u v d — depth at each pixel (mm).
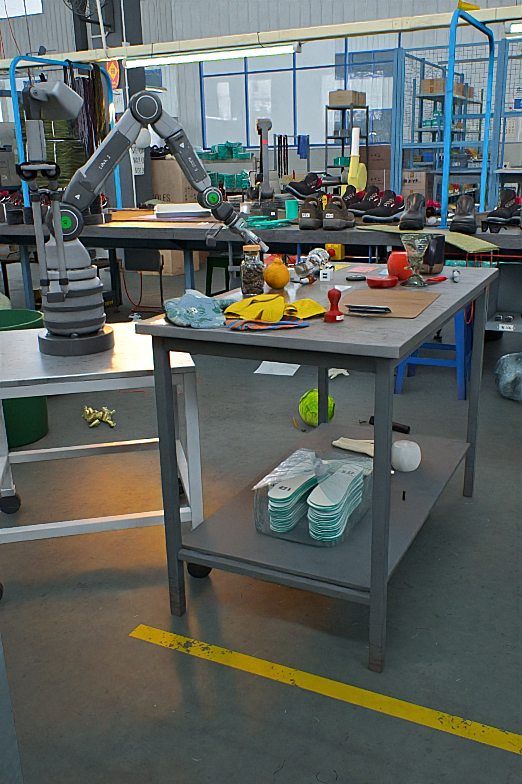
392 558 1758
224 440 3058
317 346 1475
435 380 3790
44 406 3120
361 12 12631
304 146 10997
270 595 1968
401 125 9262
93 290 1991
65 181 9653
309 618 1866
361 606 1910
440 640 1769
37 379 1800
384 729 1500
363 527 1907
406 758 1427
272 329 1563
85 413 3296
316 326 1580
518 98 8599
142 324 1648
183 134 1978
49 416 3401
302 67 13361
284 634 1806
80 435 3155
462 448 2399
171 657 1733
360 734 1489
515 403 3415
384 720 1524
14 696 1620
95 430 3209
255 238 2109
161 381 1700
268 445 2993
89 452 2454
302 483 1932
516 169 8892
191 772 1407
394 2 12360
